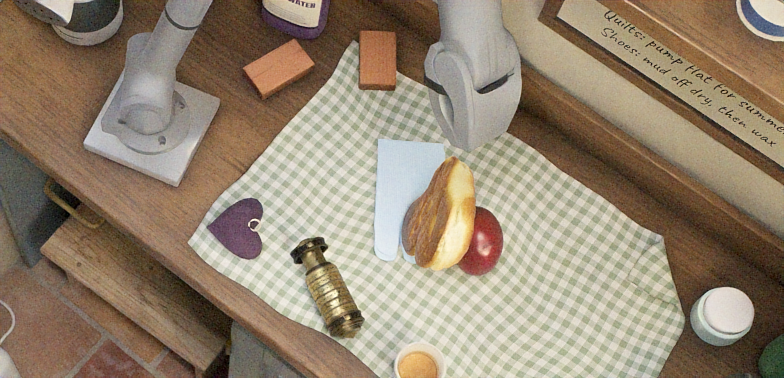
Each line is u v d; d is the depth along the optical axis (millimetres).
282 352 1562
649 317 1575
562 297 1583
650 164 1582
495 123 1317
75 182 1628
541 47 1602
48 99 1670
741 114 1430
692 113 1476
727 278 1597
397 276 1589
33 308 2503
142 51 1506
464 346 1557
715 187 1582
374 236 1608
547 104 1633
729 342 1551
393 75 1667
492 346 1558
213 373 2435
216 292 1578
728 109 1438
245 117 1666
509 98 1305
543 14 1521
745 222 1548
